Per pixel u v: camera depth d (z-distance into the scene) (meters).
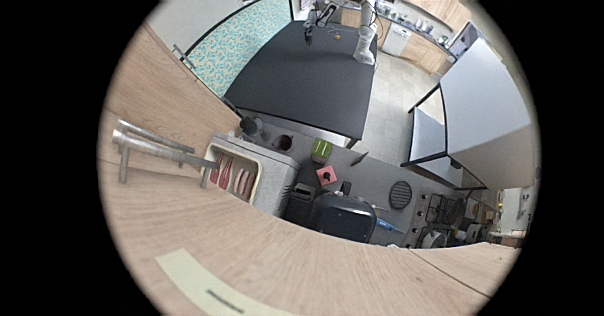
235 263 0.055
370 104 1.837
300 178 0.724
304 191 0.709
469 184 1.546
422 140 1.480
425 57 1.668
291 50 1.029
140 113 0.118
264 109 0.883
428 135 1.497
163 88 0.181
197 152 0.453
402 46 1.717
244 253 0.070
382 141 1.717
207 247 0.053
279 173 0.471
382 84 1.932
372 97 1.866
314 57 0.997
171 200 0.066
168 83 0.193
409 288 0.056
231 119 0.633
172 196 0.072
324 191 0.552
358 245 0.156
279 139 0.699
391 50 1.949
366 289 0.062
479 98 0.412
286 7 0.933
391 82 1.951
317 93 0.906
